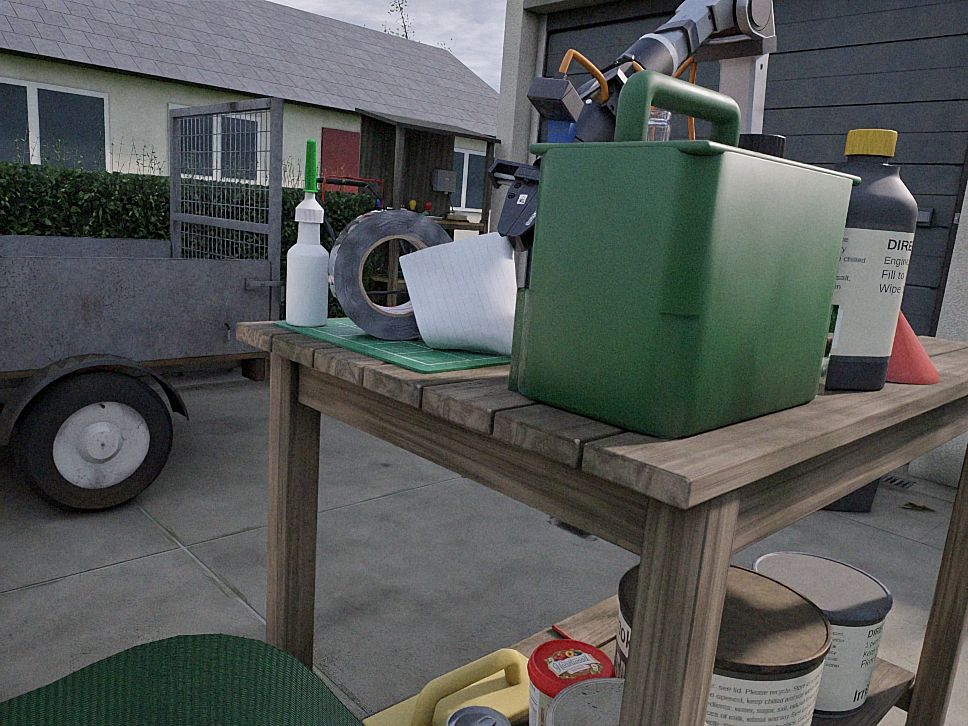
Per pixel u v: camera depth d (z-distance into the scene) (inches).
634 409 19.41
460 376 24.79
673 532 18.55
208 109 102.90
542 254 21.26
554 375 21.32
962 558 43.13
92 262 79.33
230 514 83.47
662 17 148.93
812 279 22.71
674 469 16.92
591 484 20.94
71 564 69.86
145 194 125.91
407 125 153.70
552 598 70.44
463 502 92.08
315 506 34.42
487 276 28.73
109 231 124.81
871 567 82.56
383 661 58.67
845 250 25.99
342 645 60.37
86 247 107.99
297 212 30.87
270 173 91.94
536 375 21.83
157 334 85.60
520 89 171.01
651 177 18.41
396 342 29.52
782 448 19.53
